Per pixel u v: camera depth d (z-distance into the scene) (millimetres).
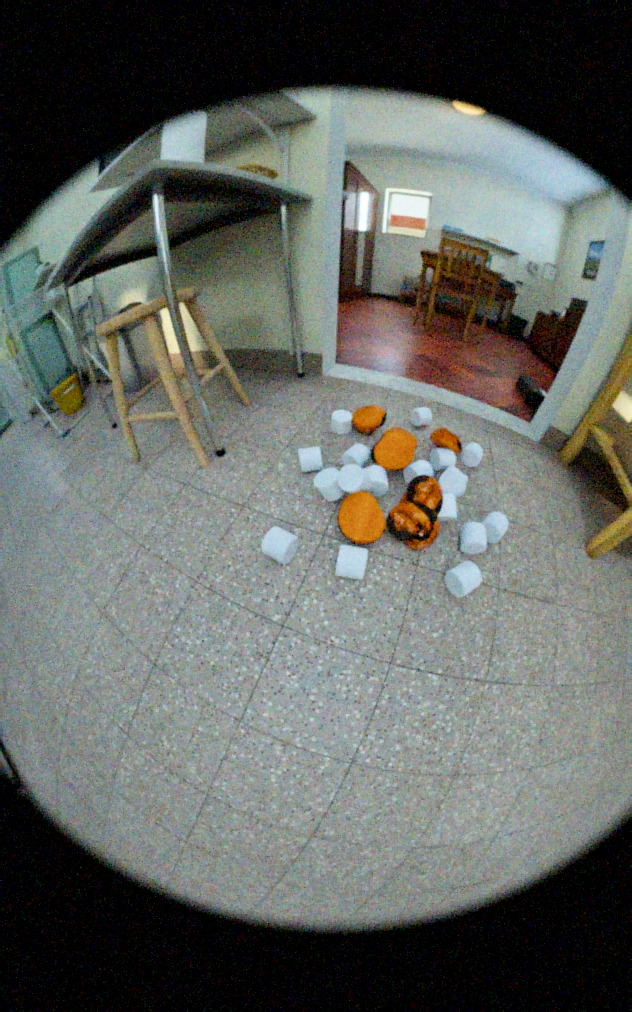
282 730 279
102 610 349
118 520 486
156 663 314
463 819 138
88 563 406
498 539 457
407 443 543
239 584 425
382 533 501
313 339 794
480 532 441
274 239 464
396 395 838
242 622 384
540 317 1767
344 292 2178
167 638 347
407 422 735
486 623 387
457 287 2453
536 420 782
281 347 858
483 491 581
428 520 429
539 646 345
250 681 325
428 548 483
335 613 404
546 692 282
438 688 323
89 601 352
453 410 809
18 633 215
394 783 218
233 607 399
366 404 785
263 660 349
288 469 595
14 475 602
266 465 602
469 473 616
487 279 1104
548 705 262
